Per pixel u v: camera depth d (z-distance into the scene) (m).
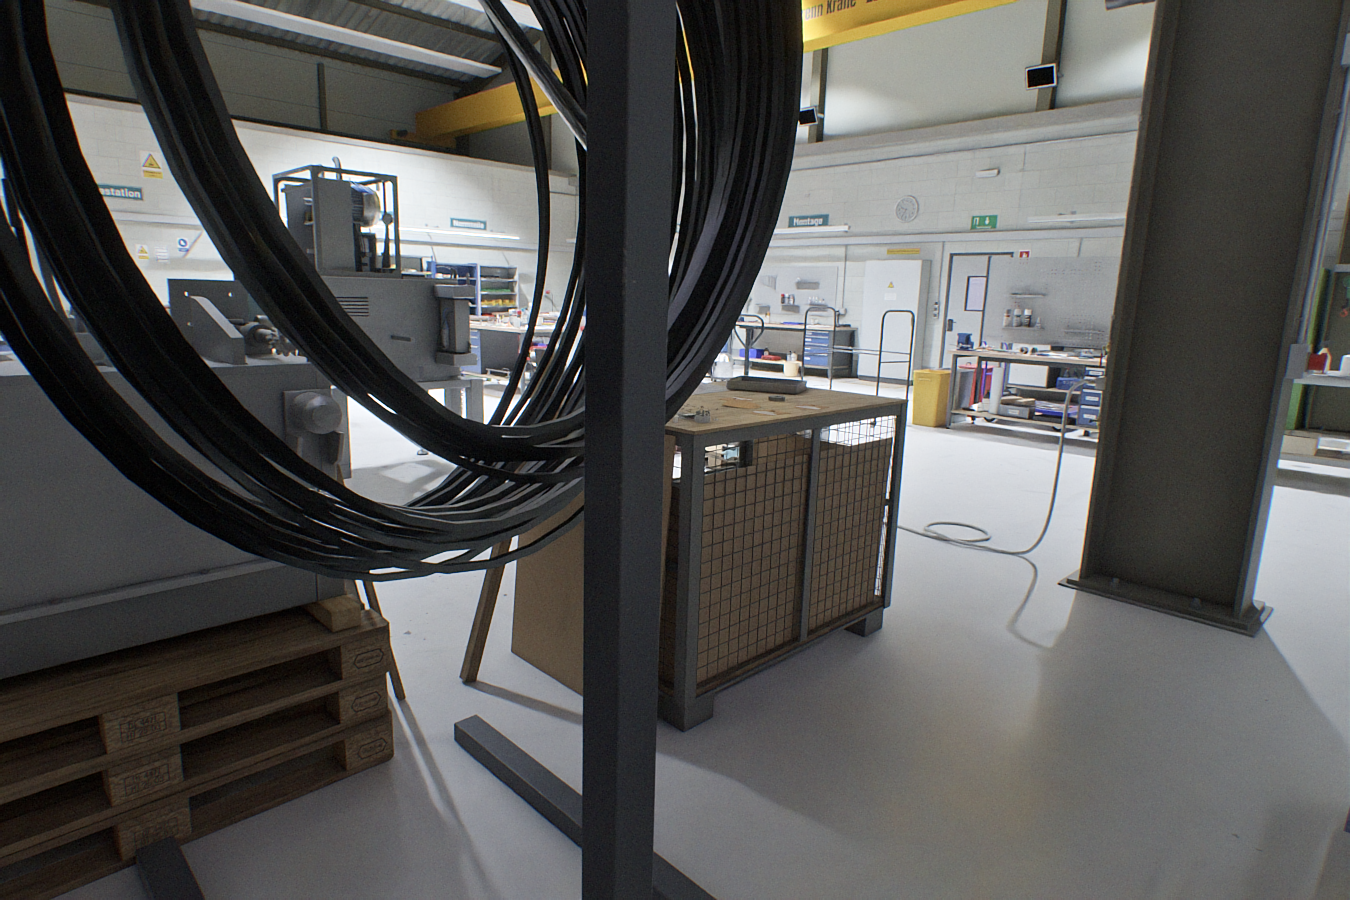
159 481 1.199
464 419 0.993
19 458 1.687
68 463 1.748
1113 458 3.797
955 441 7.706
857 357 13.508
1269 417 3.226
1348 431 8.834
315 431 2.006
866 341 13.006
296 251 0.819
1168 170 3.499
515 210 17.458
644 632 1.088
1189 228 3.468
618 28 0.916
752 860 1.909
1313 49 3.102
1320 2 3.071
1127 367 3.710
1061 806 2.147
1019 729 2.529
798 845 1.965
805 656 3.001
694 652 2.398
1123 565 3.823
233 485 1.996
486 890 1.790
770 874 1.864
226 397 0.991
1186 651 3.139
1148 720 2.607
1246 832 2.062
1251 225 3.308
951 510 5.157
